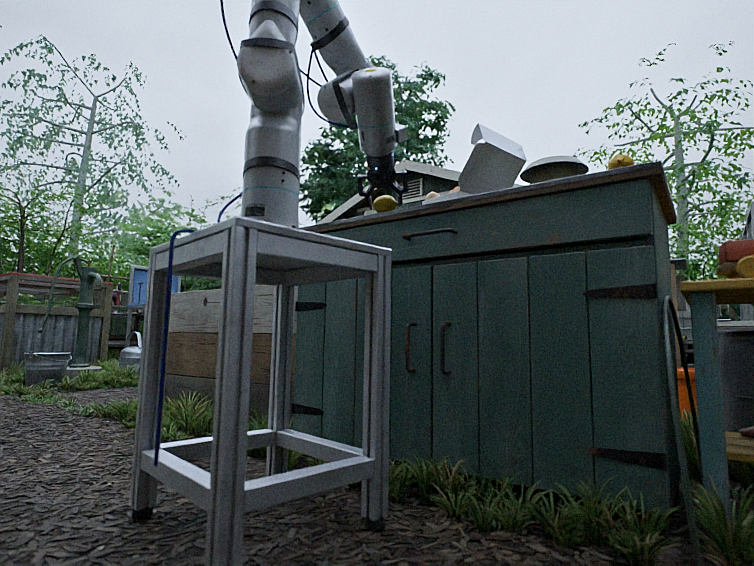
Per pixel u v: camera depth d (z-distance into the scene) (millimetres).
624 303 915
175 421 1875
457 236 1154
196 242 840
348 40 1160
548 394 983
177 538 850
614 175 947
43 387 2971
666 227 1214
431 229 1202
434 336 1162
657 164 902
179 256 893
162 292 999
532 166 1184
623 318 913
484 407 1064
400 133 1184
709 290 862
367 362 947
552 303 998
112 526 898
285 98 974
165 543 829
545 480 968
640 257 907
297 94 1006
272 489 743
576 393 950
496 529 908
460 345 1117
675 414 769
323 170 12986
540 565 770
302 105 1073
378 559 784
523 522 894
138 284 7239
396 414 1204
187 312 2152
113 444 1587
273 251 778
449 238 1167
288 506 1017
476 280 1111
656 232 950
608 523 846
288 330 1211
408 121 12790
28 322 3848
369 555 804
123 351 3778
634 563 770
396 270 1254
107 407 2055
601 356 930
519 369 1025
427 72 13609
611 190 952
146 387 955
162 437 1641
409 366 1196
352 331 1323
